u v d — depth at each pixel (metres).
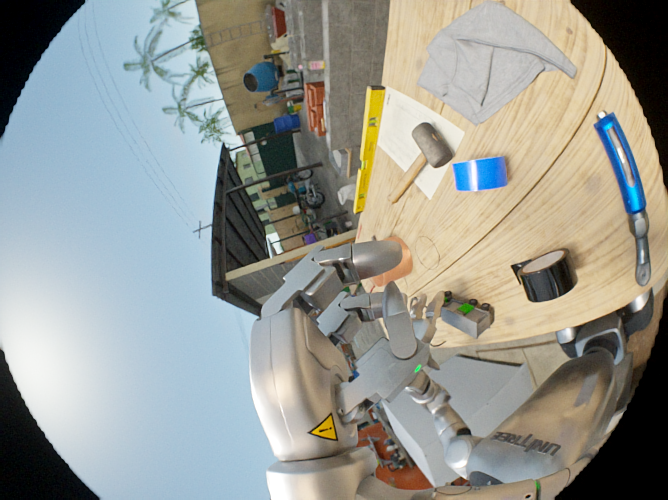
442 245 0.479
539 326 0.221
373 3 0.736
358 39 0.985
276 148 7.161
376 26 0.905
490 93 0.199
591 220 0.113
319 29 1.055
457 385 1.096
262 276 3.365
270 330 0.089
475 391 0.901
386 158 0.599
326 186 4.923
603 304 0.094
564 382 0.115
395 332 0.094
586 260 0.128
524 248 0.244
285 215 11.023
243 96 5.037
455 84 0.248
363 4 0.737
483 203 0.313
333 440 0.055
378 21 0.868
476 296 0.392
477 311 0.362
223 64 3.894
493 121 0.223
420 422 0.897
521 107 0.163
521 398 0.692
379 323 4.252
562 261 0.141
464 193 0.353
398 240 0.685
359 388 0.078
